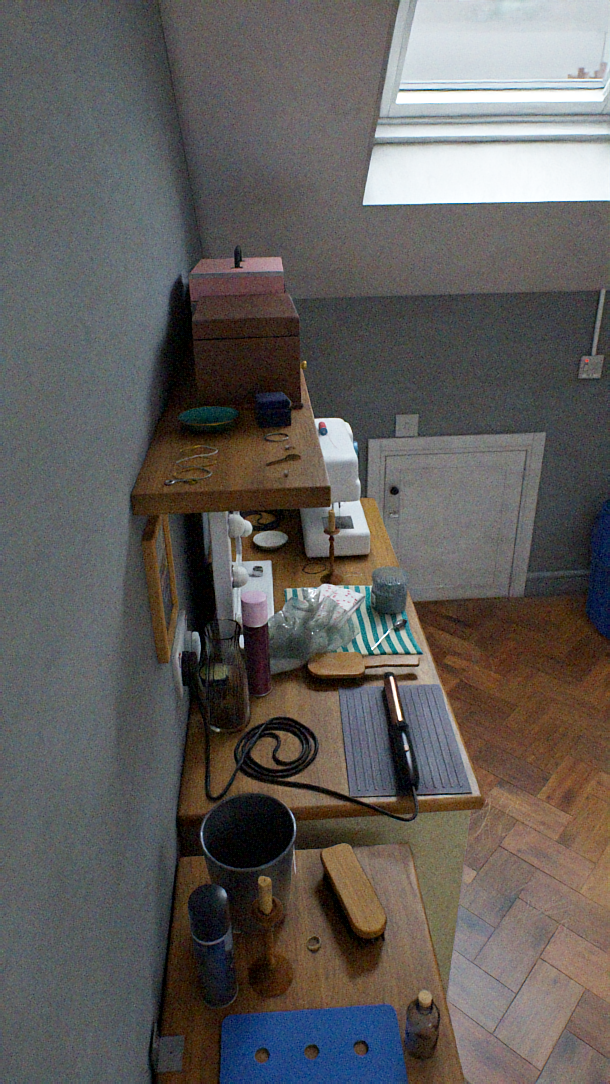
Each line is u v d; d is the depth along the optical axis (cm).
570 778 218.2
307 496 89.9
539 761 224.9
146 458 99.6
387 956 96.1
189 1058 85.2
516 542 299.2
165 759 106.1
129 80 100.6
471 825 203.4
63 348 61.7
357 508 198.2
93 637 67.6
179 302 151.5
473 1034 153.4
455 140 205.9
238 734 129.8
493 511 292.0
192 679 121.6
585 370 267.6
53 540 56.5
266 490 89.2
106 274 80.3
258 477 92.5
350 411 270.8
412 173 203.9
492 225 214.3
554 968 165.8
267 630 133.9
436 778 118.9
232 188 191.9
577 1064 147.4
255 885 93.2
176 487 90.1
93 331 73.0
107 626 73.4
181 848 117.9
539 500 292.5
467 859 193.3
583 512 296.2
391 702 131.2
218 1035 87.5
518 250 228.1
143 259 106.6
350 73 156.2
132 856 80.0
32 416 52.7
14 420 48.9
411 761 117.4
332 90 160.7
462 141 206.4
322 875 107.7
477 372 266.8
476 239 221.0
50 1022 50.0
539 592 311.2
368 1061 84.2
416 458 279.5
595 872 188.6
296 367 116.3
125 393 88.5
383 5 140.1
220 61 151.3
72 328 64.9
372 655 150.2
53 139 61.1
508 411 274.4
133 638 86.6
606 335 263.2
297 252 223.2
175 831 112.3
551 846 196.3
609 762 223.7
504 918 177.5
